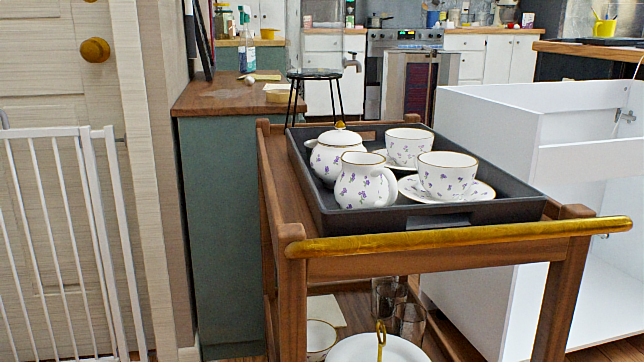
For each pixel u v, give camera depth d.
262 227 1.210
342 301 1.288
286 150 1.017
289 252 0.485
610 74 1.727
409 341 0.914
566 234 0.498
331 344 1.082
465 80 4.666
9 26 1.121
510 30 4.523
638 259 1.674
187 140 1.196
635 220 1.672
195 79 1.695
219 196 1.261
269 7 4.260
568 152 1.091
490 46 4.570
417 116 1.181
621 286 1.642
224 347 1.438
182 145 1.199
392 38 4.355
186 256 1.327
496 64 4.643
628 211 1.696
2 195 1.243
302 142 0.989
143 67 1.101
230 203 1.273
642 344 1.515
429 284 1.594
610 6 4.402
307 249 0.460
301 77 0.991
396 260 0.572
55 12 1.123
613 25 1.941
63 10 1.130
